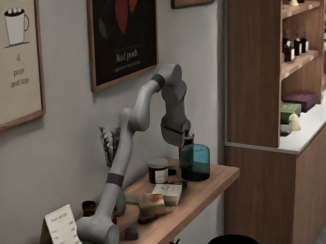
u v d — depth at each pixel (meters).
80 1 1.903
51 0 1.770
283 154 3.055
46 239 1.781
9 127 1.641
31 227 1.792
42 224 1.841
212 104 2.992
